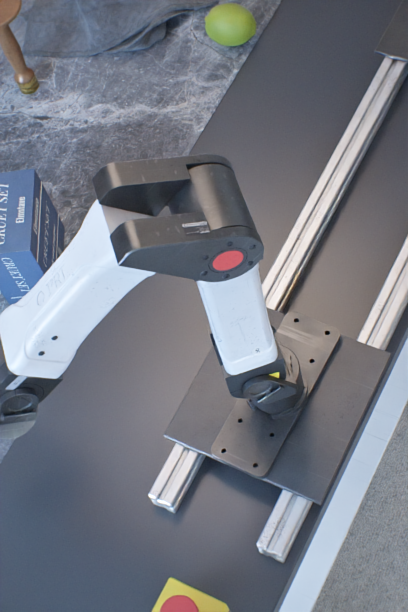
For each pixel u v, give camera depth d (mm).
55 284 914
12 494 1262
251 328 1033
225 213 868
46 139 1515
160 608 1089
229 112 1487
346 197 1388
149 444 1264
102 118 1517
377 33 1513
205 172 890
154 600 1173
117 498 1238
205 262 874
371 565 1898
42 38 1605
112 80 1549
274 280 1311
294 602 1659
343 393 1216
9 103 1560
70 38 1590
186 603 1087
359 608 1866
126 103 1524
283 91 1490
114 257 857
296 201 1397
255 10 1570
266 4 1572
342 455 1181
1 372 964
